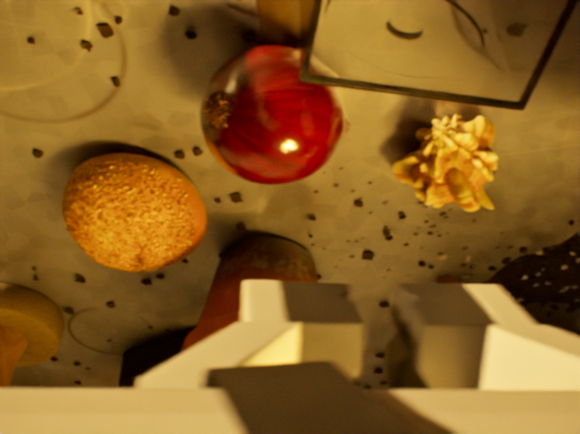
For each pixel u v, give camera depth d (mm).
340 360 92
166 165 367
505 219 406
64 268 443
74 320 485
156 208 359
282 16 308
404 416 53
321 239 421
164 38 320
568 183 385
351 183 386
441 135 329
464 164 336
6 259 437
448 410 54
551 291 452
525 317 95
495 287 105
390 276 446
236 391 52
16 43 323
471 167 336
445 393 58
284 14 308
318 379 55
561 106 346
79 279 449
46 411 51
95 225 361
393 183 386
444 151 332
